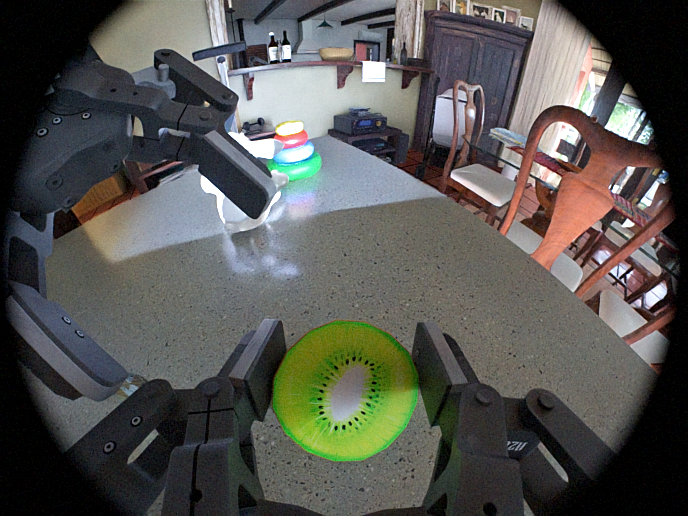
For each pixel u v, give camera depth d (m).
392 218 0.462
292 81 1.684
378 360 0.080
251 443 0.053
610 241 0.923
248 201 0.087
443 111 1.629
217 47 0.444
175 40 0.977
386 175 0.607
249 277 0.356
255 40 4.020
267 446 0.190
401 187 0.558
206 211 0.503
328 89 1.902
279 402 0.069
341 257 0.385
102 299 0.312
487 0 1.539
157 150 0.074
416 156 2.767
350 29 4.836
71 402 0.176
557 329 0.266
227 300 0.324
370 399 0.074
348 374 0.076
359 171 0.624
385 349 0.081
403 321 0.299
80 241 0.455
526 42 1.475
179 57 0.070
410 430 0.201
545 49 1.350
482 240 0.415
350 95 2.055
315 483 0.165
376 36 5.147
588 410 0.172
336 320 0.082
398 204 0.500
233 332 0.287
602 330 0.248
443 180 1.365
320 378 0.074
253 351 0.070
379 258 0.382
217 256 0.391
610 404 0.167
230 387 0.053
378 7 3.274
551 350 0.244
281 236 0.426
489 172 1.289
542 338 0.259
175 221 0.482
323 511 0.144
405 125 2.681
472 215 0.477
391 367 0.079
